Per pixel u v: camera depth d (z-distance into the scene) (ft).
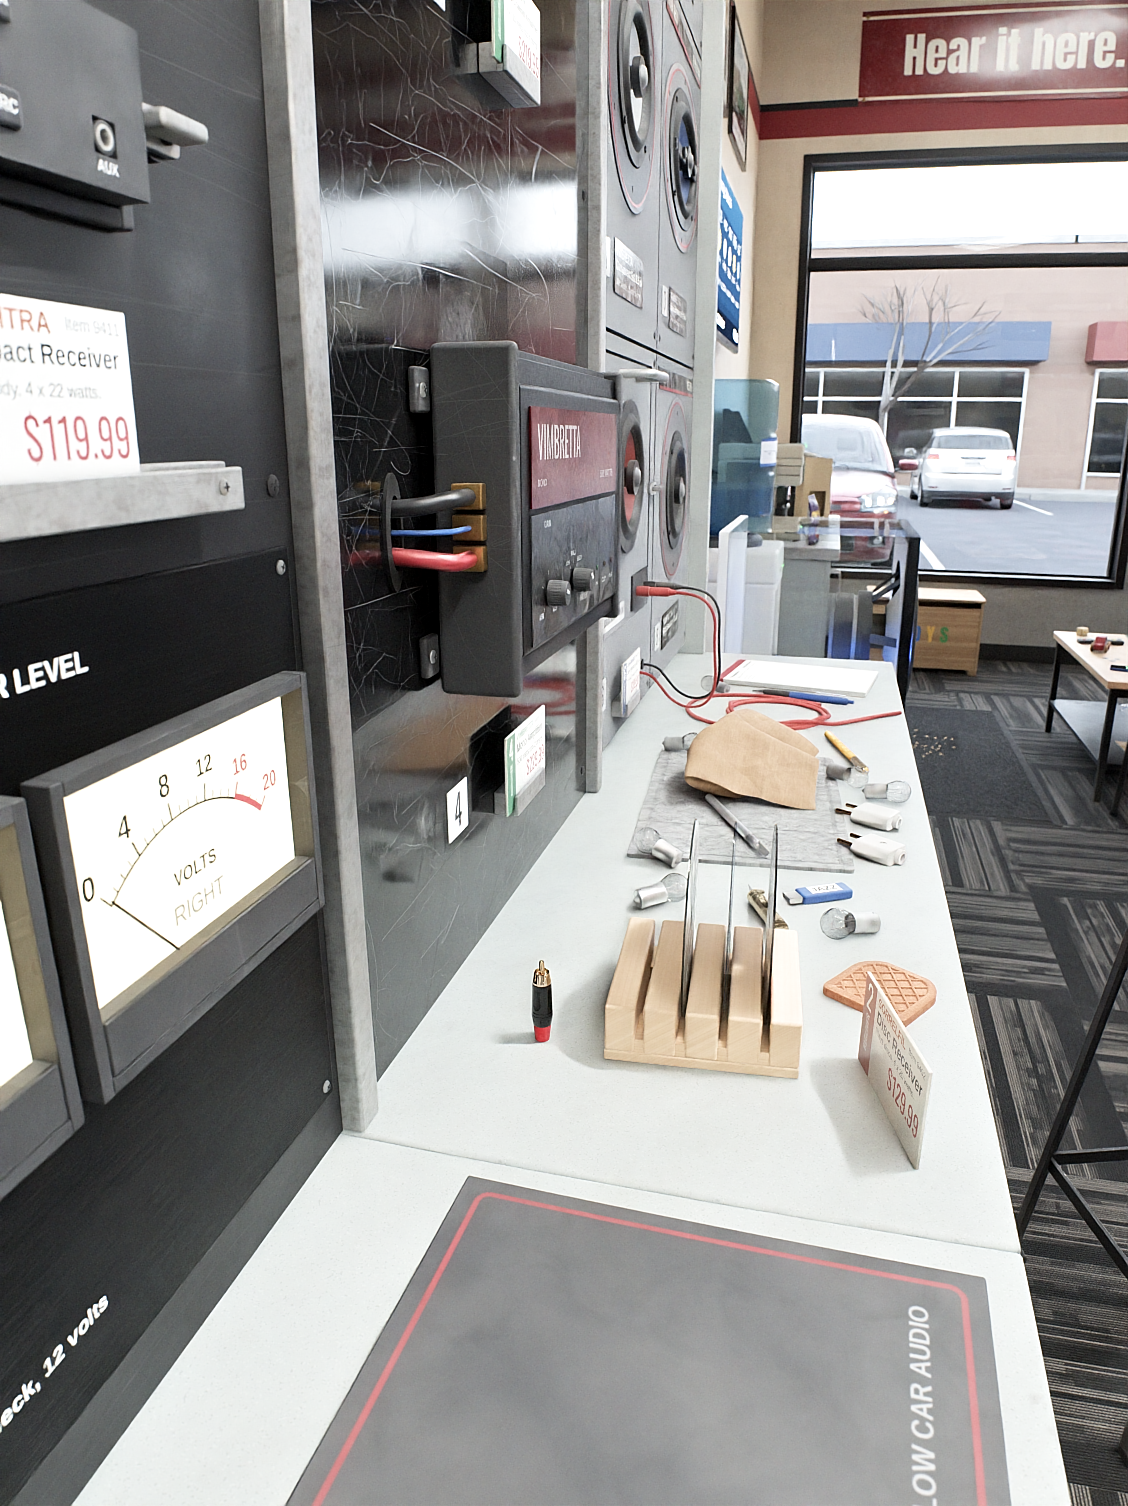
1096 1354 4.514
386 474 1.681
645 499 3.996
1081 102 16.072
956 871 9.772
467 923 2.262
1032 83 16.141
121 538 1.060
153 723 1.117
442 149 1.792
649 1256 1.421
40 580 0.952
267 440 1.320
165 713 1.136
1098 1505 3.825
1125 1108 6.247
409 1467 1.114
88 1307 1.066
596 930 2.410
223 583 1.227
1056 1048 6.896
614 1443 1.144
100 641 1.022
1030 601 18.574
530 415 1.840
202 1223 1.277
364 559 1.626
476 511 1.818
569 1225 1.480
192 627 1.173
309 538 1.400
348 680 1.604
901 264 17.677
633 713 4.296
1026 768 12.788
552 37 2.366
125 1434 1.158
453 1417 1.176
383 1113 1.752
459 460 1.799
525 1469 1.113
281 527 1.372
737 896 2.586
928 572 19.048
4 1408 0.948
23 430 0.854
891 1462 1.114
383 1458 1.125
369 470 1.618
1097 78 15.881
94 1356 1.079
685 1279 1.380
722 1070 1.867
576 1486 1.093
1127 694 11.186
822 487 13.083
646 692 4.341
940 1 16.165
